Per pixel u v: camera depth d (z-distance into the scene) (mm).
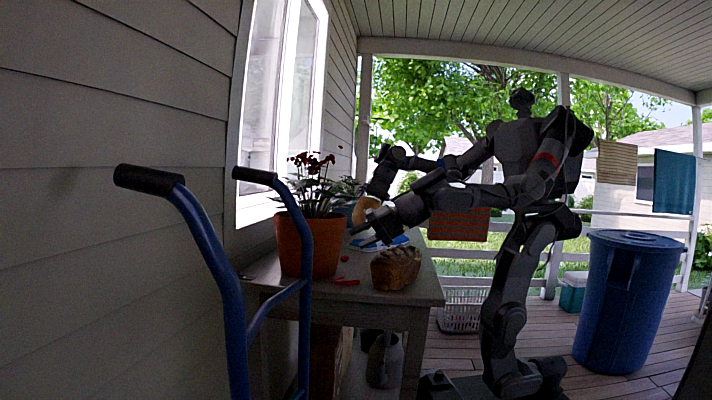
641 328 1514
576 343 1901
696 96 2568
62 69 335
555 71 2882
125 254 513
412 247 934
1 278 268
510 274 1212
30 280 314
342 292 845
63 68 336
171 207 643
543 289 3121
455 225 3112
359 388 1367
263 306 554
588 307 1832
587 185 13431
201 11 646
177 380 640
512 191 952
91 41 376
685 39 1644
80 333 396
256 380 932
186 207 373
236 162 920
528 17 2206
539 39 2582
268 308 561
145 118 540
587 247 6364
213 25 709
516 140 1150
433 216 3130
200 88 703
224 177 861
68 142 372
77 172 400
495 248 5999
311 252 727
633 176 2675
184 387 670
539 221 1195
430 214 940
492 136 1396
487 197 944
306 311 736
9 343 261
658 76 2594
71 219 390
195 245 743
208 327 801
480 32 2686
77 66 361
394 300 828
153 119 563
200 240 373
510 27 2464
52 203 355
